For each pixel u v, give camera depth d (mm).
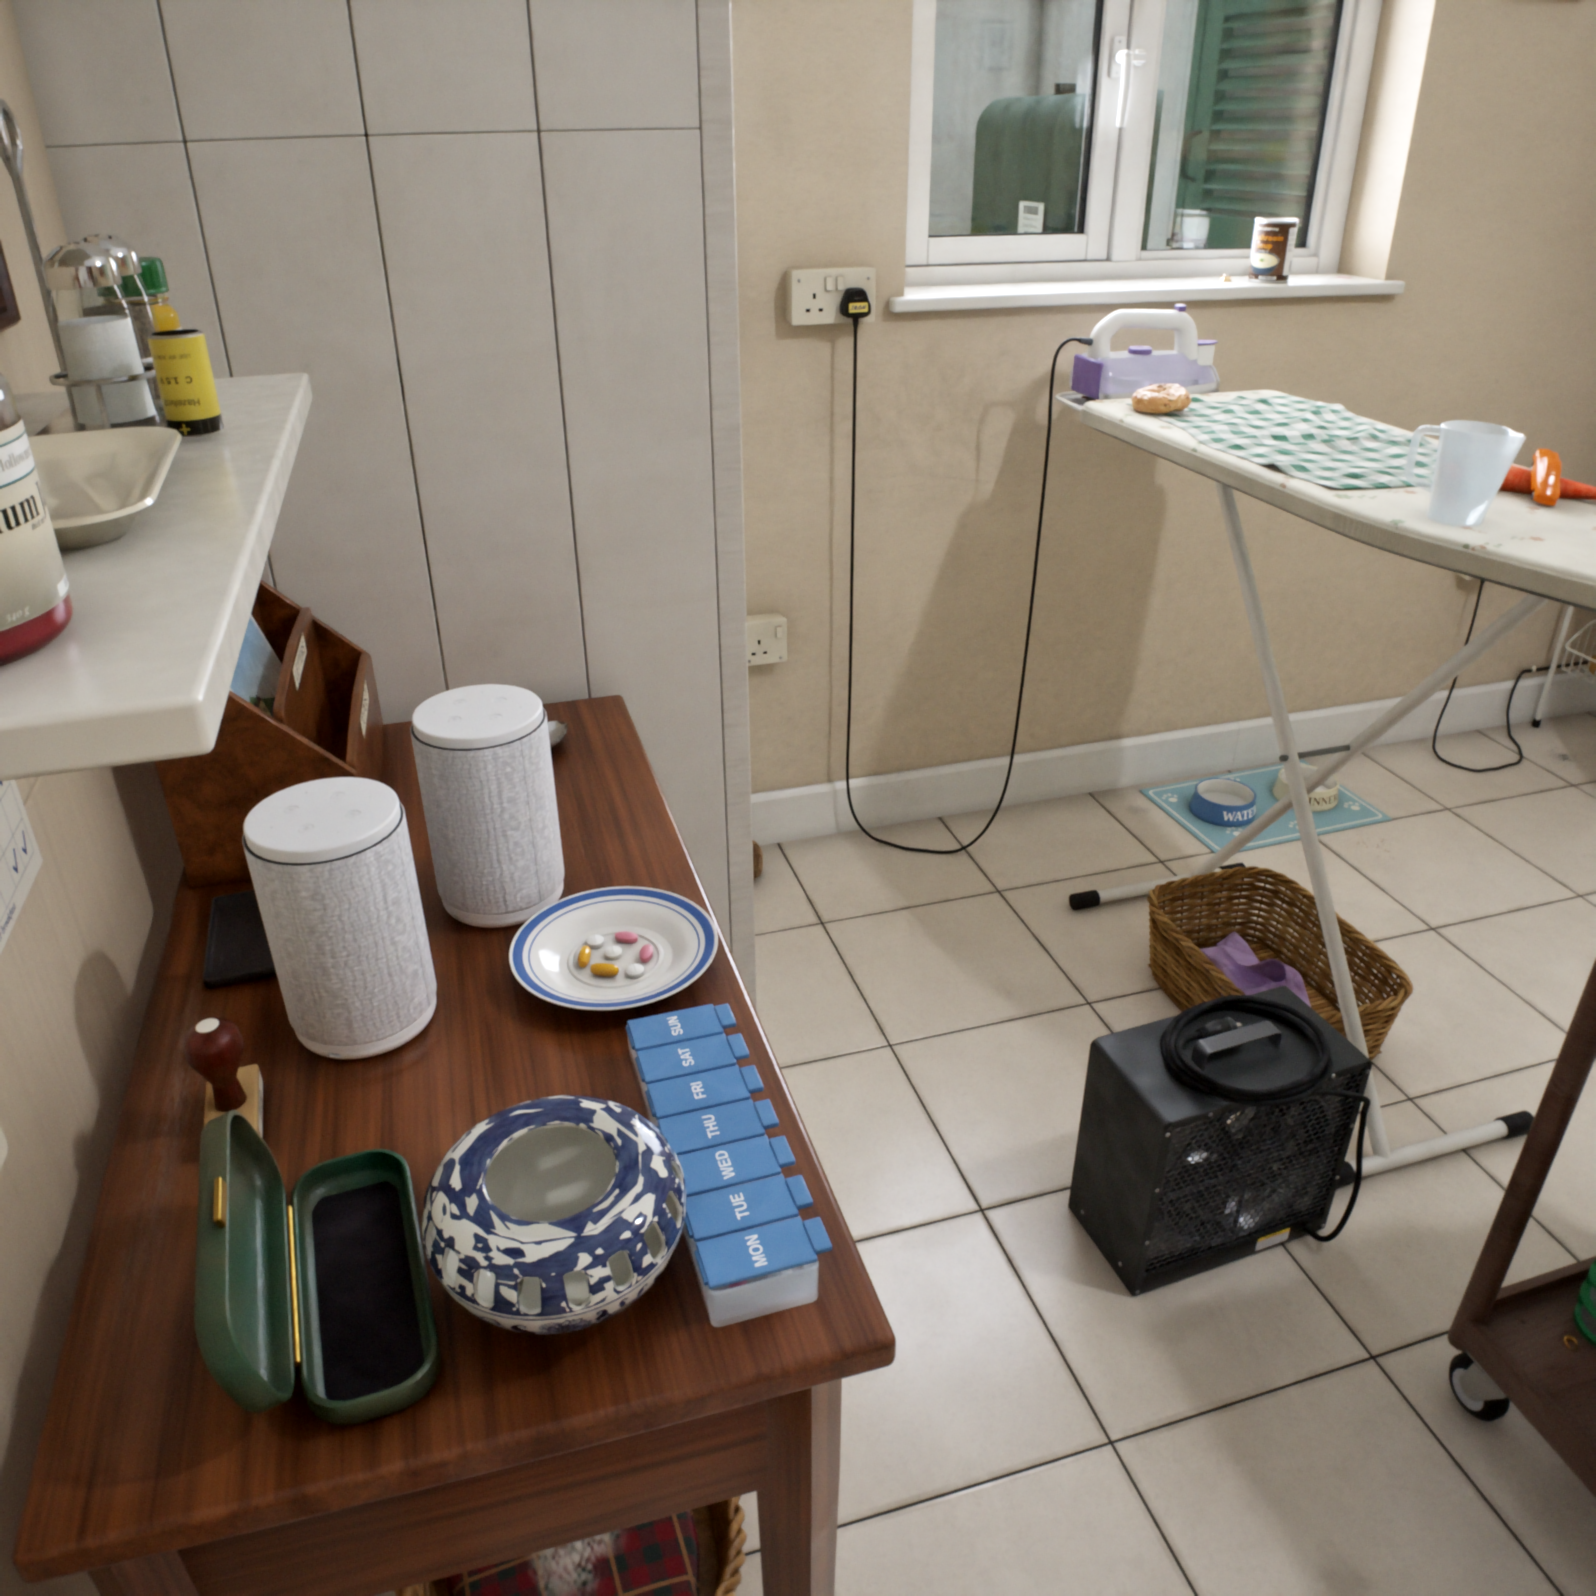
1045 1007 2025
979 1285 1537
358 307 1044
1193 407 1926
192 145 955
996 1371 1428
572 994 799
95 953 797
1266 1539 1245
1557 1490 1279
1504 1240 1245
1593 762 2778
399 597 1170
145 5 904
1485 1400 1327
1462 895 2301
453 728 827
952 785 2557
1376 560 2627
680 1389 562
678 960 839
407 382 1084
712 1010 761
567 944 862
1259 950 2139
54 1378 566
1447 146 2229
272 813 726
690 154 1064
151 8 906
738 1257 593
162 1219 651
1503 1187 1664
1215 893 2124
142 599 389
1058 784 2637
